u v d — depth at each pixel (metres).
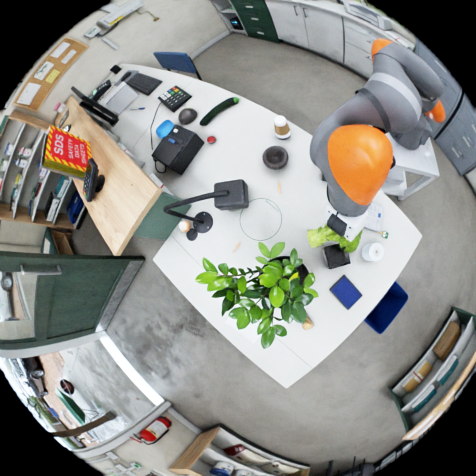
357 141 0.273
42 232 1.892
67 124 0.940
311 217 0.795
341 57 1.278
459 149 0.833
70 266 1.090
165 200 0.759
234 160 0.892
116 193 0.738
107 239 0.737
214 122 0.933
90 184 0.700
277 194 0.835
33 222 1.466
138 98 1.114
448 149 1.022
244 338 0.835
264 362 0.805
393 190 1.201
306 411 1.377
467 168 0.854
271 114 0.860
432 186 1.203
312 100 1.532
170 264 0.944
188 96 0.970
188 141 0.842
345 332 0.727
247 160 0.876
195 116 0.948
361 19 0.532
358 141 0.272
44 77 0.571
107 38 0.855
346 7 0.460
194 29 1.489
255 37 1.723
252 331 0.827
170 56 1.034
